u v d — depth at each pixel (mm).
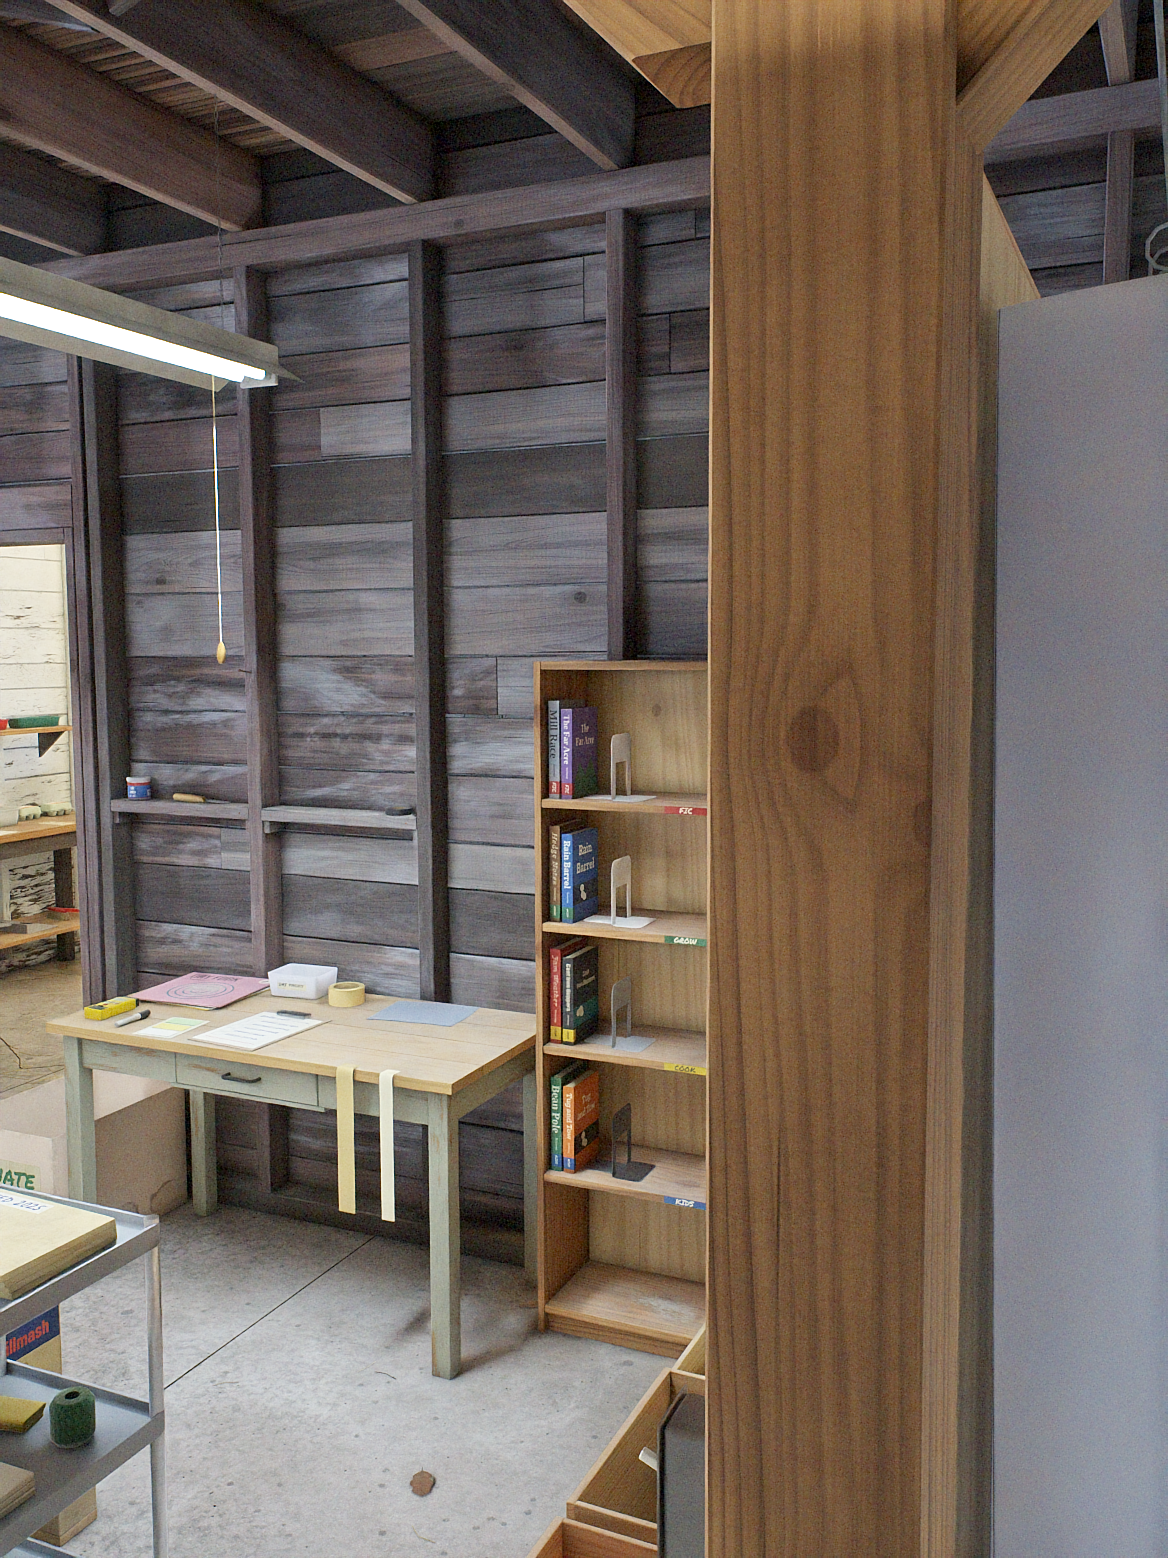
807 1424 851
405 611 3974
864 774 801
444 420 3862
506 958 3943
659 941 3286
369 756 4069
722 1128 858
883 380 776
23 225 4007
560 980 3442
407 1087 3235
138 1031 3625
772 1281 853
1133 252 3080
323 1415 3149
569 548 3734
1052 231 3147
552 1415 3143
